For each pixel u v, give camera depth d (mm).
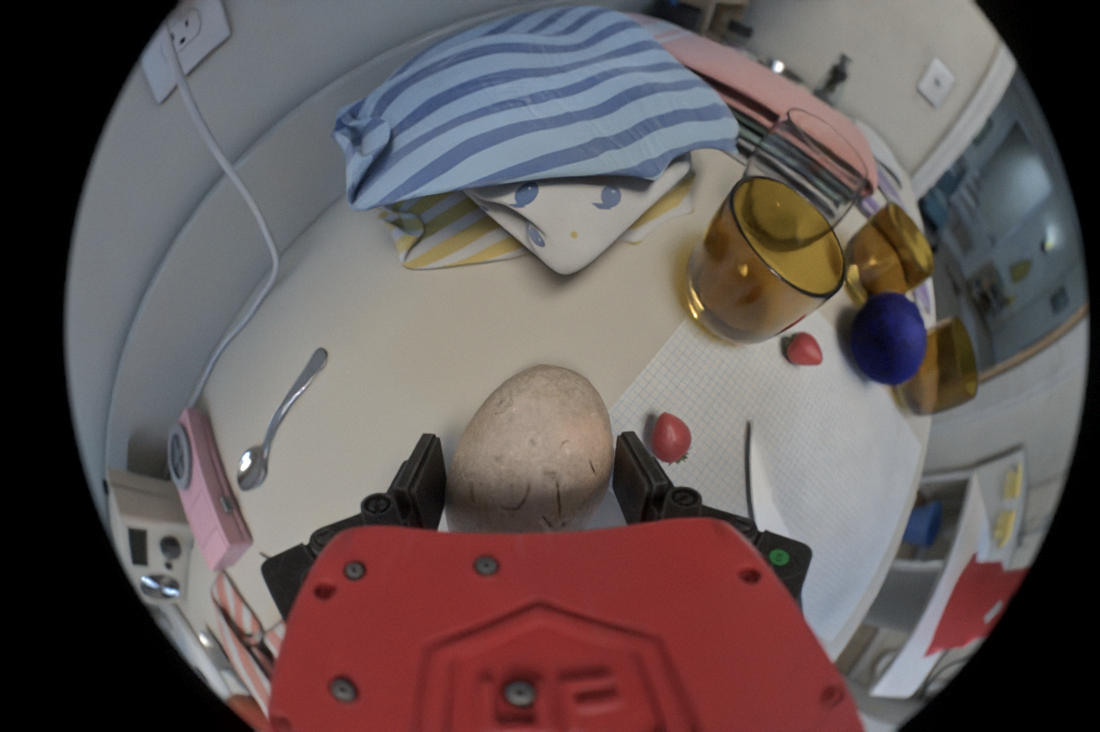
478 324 191
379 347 180
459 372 179
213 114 75
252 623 68
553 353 188
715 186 257
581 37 171
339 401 164
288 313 182
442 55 143
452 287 200
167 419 106
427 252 204
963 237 1710
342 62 148
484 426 118
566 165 147
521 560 50
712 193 253
